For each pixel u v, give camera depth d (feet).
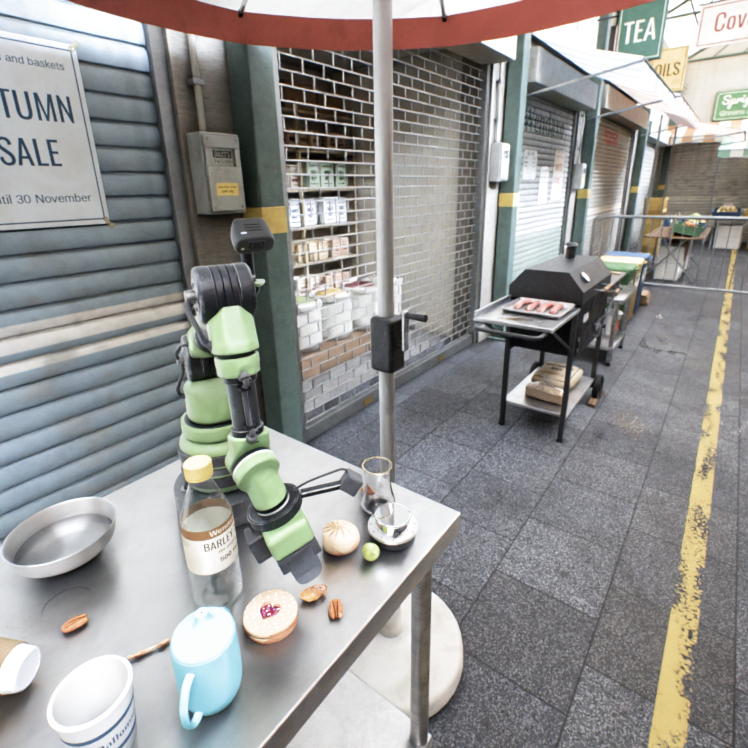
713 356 13.659
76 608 2.032
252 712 1.611
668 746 4.243
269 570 2.212
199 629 1.553
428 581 2.635
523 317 7.917
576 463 8.573
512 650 5.150
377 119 3.387
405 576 2.162
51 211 5.245
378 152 3.456
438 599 5.528
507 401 9.901
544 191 18.258
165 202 6.283
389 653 4.806
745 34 19.185
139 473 6.734
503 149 13.285
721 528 6.890
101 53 5.363
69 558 2.111
